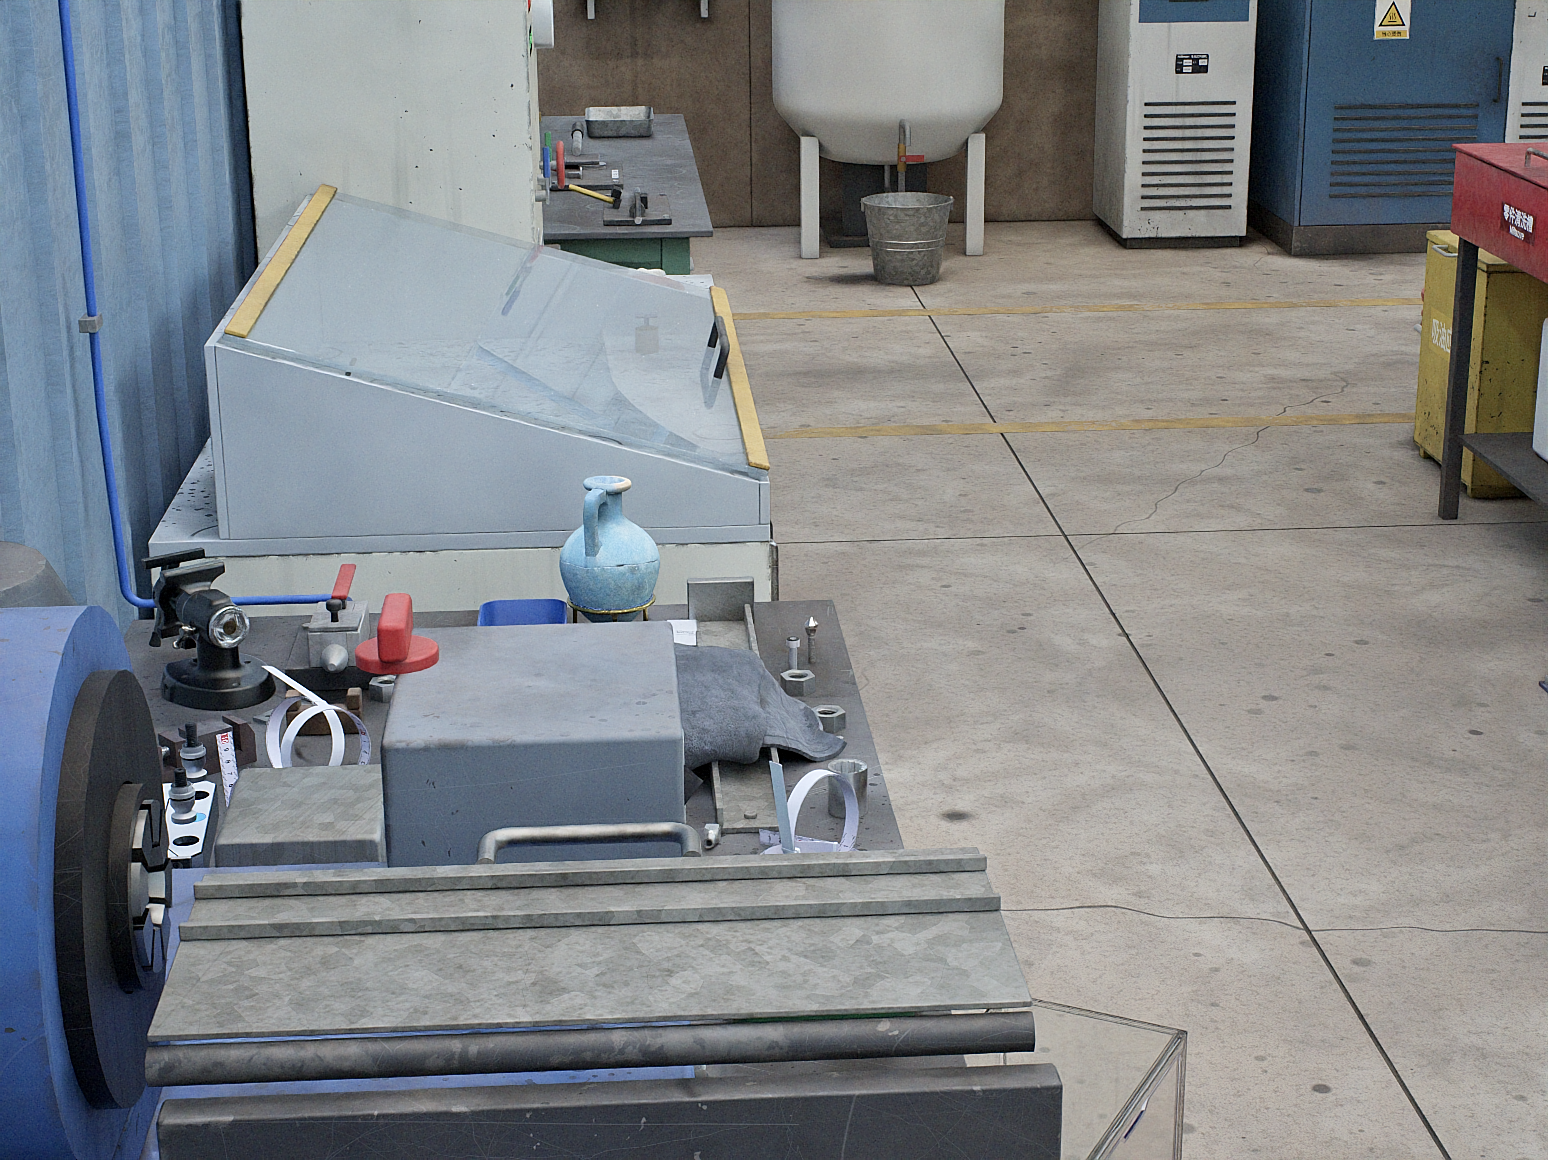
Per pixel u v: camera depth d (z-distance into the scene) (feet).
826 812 7.082
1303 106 27.838
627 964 3.632
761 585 9.289
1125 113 28.322
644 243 14.348
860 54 27.160
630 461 9.110
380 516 9.110
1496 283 18.323
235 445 8.993
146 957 3.683
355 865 5.023
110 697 3.671
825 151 28.154
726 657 7.410
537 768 4.352
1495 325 18.420
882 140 27.620
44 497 7.820
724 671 7.365
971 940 3.697
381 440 9.024
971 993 3.536
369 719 7.810
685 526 9.200
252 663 8.124
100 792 3.582
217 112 11.323
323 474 9.048
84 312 8.494
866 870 3.914
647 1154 3.465
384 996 3.543
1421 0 27.566
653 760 4.362
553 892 3.868
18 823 3.363
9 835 3.356
